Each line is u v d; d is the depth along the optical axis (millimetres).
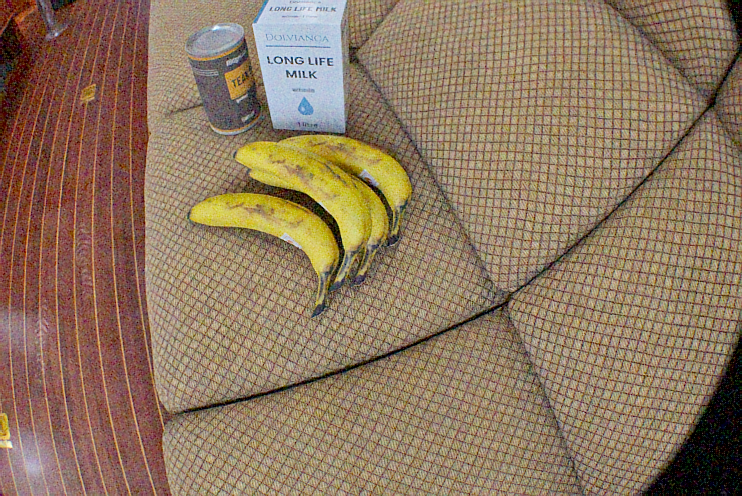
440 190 474
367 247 423
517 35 401
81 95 1333
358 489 290
